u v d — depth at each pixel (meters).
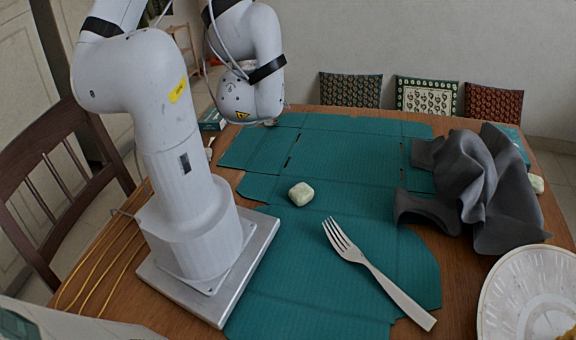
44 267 0.577
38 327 0.155
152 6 2.771
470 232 0.400
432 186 0.483
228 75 0.476
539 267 0.291
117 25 0.310
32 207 1.373
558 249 0.293
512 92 1.538
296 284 0.383
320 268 0.397
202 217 0.359
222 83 0.476
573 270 0.269
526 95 1.552
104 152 0.833
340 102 1.929
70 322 0.208
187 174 0.325
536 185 0.424
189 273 0.372
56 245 0.636
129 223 0.515
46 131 0.638
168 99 0.278
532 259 0.300
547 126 1.580
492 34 1.466
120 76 0.256
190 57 3.656
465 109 1.695
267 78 0.455
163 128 0.287
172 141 0.299
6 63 1.114
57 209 1.554
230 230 0.382
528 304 0.271
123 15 0.336
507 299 0.277
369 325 0.325
